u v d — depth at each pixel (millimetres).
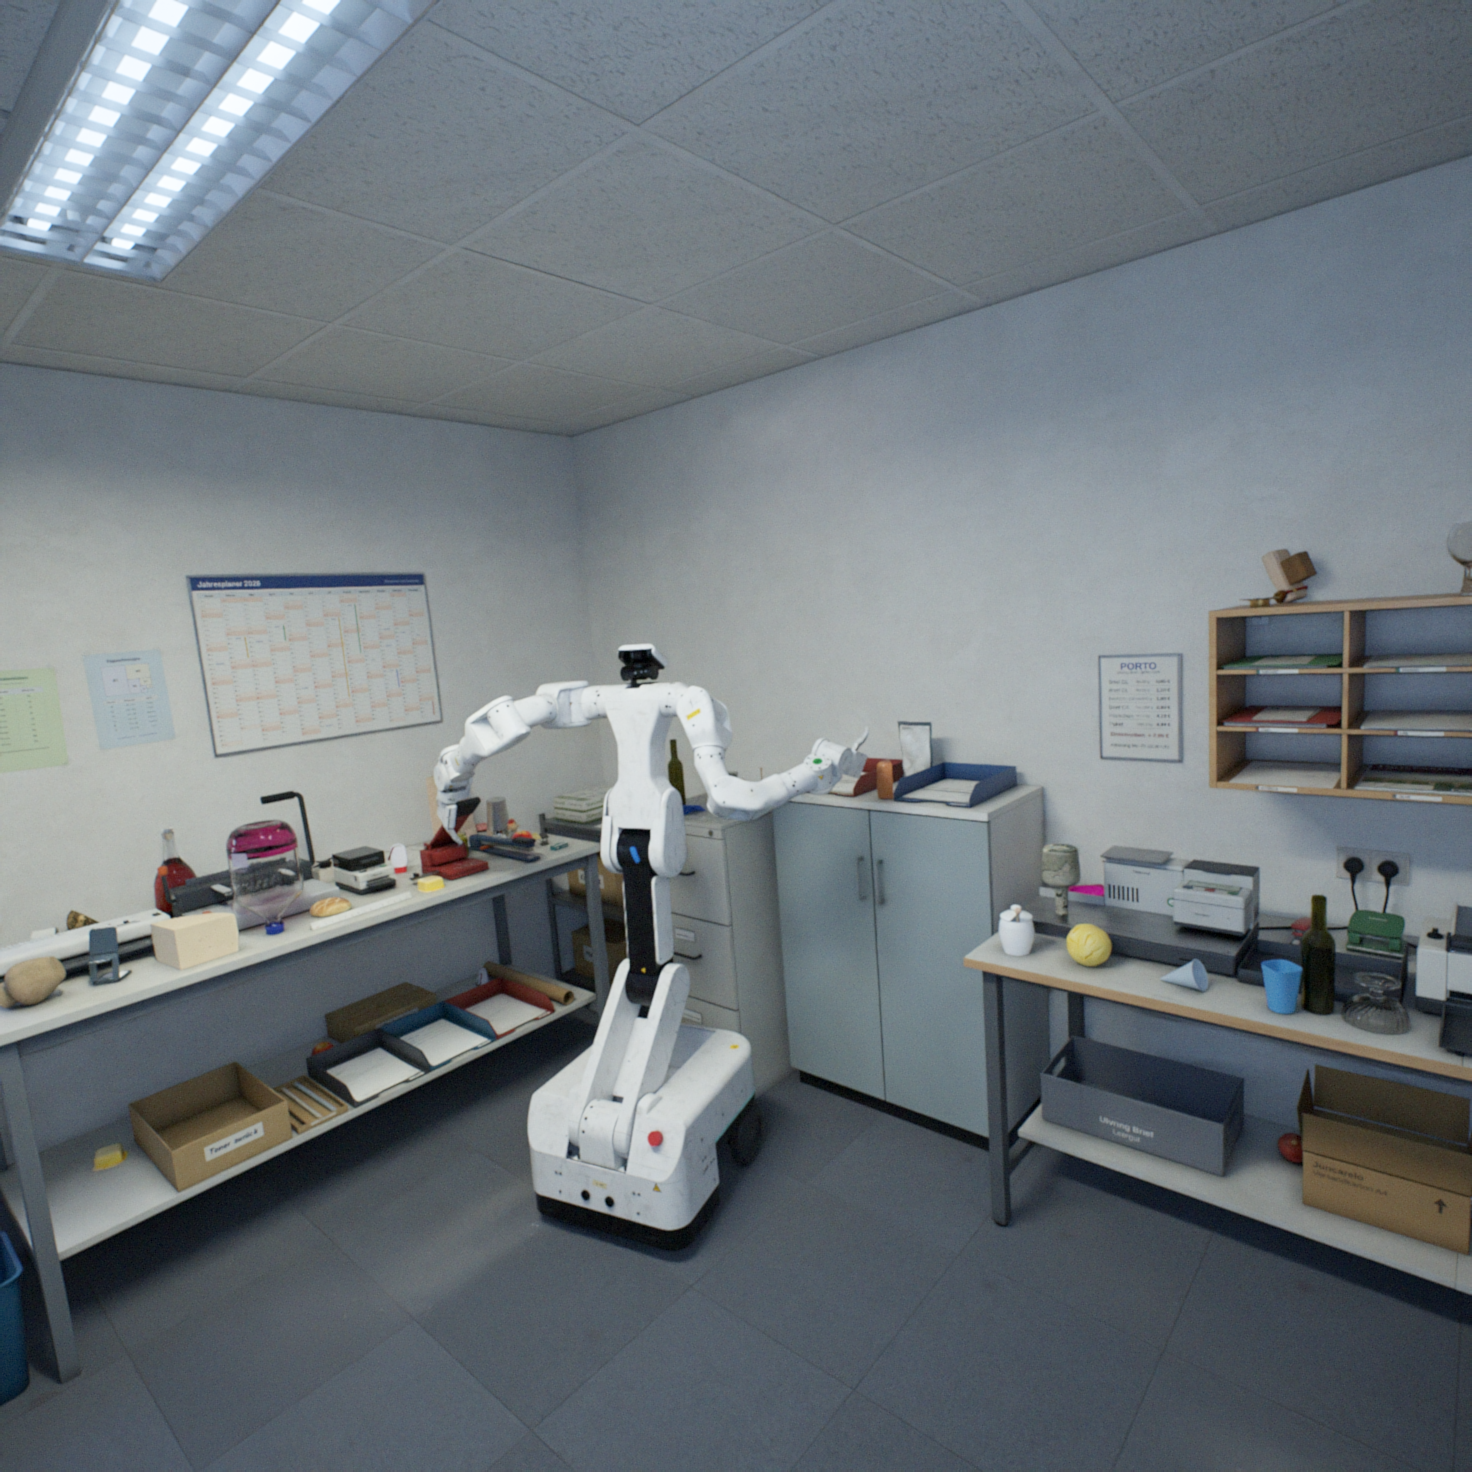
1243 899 2076
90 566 2669
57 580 2609
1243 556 2319
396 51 1314
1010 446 2687
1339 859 2270
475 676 3689
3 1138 2553
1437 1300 2022
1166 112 1650
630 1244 2409
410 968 3506
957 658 2910
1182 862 2280
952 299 2585
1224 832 2450
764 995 3102
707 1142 2415
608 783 4227
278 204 1736
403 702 3442
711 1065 2600
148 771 2801
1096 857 2701
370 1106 2725
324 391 3021
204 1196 2771
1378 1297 2043
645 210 1880
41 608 2582
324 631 3202
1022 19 1349
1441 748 2099
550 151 1621
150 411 2775
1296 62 1521
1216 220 2164
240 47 1156
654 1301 2200
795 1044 3096
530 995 3352
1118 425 2474
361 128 1503
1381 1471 1650
